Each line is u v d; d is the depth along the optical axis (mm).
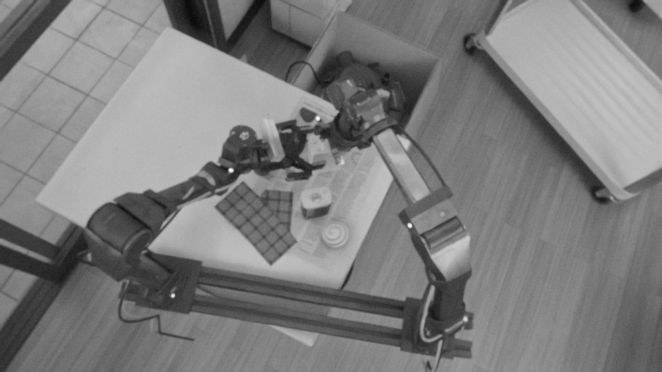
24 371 1666
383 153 876
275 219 1268
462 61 2234
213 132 1347
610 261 1959
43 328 1717
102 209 767
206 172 974
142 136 1327
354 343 1778
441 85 2182
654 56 2327
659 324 1887
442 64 2221
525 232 1974
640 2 2353
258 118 1371
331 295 1187
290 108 1390
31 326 1709
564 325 1858
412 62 1788
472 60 2240
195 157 1318
